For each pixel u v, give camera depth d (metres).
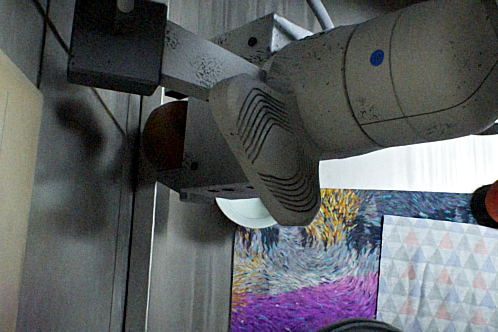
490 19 0.228
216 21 0.646
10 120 0.215
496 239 0.586
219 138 0.350
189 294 0.576
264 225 0.531
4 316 0.216
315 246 0.587
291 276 0.579
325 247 0.587
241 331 0.565
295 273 0.580
